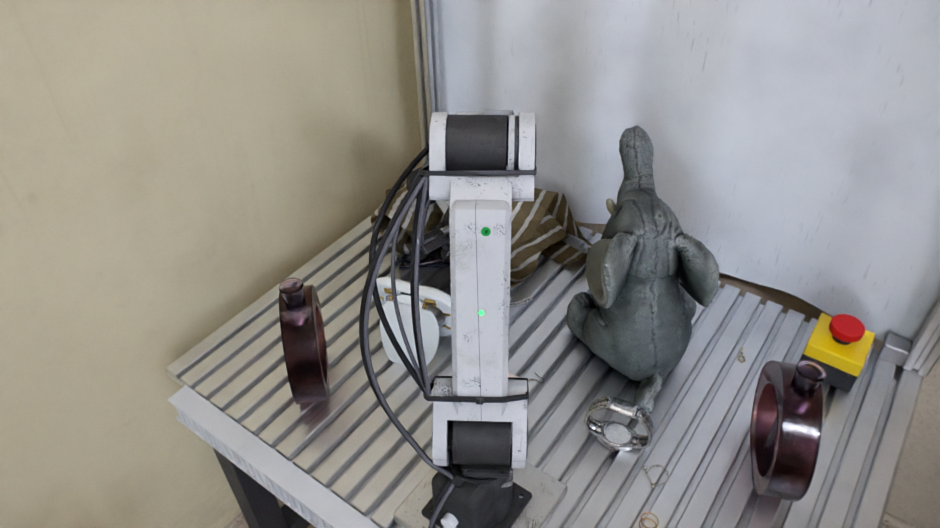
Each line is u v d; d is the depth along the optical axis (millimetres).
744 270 1043
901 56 767
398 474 812
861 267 923
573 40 992
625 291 850
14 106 781
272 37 1027
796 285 1014
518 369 928
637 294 842
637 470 823
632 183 887
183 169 993
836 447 828
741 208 986
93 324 974
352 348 976
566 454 827
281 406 891
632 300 845
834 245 938
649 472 807
